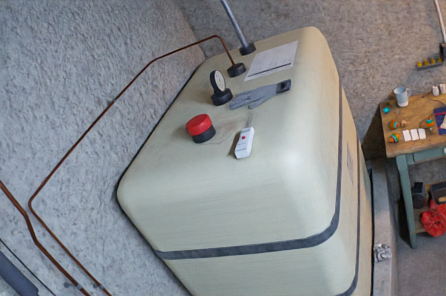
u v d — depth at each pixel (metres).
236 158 1.089
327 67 1.593
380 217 1.951
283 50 1.608
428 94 1.929
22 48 1.112
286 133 1.070
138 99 1.621
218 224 1.197
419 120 1.802
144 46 1.731
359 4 1.797
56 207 1.145
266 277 1.311
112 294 1.262
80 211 1.229
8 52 1.060
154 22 1.843
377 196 2.085
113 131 1.451
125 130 1.514
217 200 1.130
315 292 1.296
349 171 1.542
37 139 1.126
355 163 1.753
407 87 1.992
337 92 1.688
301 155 1.014
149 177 1.240
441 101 1.825
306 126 1.105
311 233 1.118
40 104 1.160
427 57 1.839
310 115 1.158
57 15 1.269
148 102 1.686
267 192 1.054
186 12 2.116
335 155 1.324
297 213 1.076
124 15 1.631
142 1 1.779
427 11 1.679
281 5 1.936
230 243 1.241
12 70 1.069
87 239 1.228
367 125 2.239
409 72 1.935
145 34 1.746
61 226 1.144
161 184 1.199
